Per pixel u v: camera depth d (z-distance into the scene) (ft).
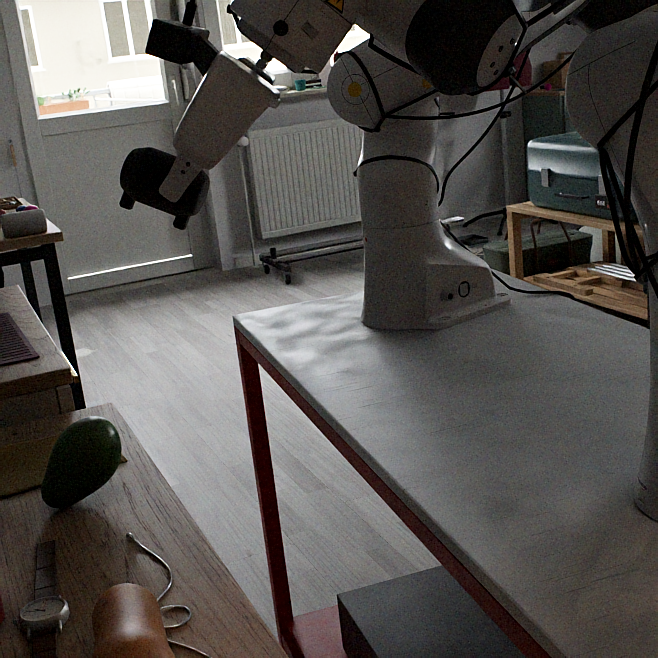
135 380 12.327
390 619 4.824
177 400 11.430
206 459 9.663
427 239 4.425
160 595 2.563
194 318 14.939
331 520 8.142
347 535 7.865
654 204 2.373
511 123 19.734
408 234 4.386
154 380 12.243
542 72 19.760
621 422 3.194
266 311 5.043
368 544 7.688
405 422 3.397
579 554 2.443
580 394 3.468
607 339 4.016
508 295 4.721
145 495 3.180
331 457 9.377
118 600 2.269
